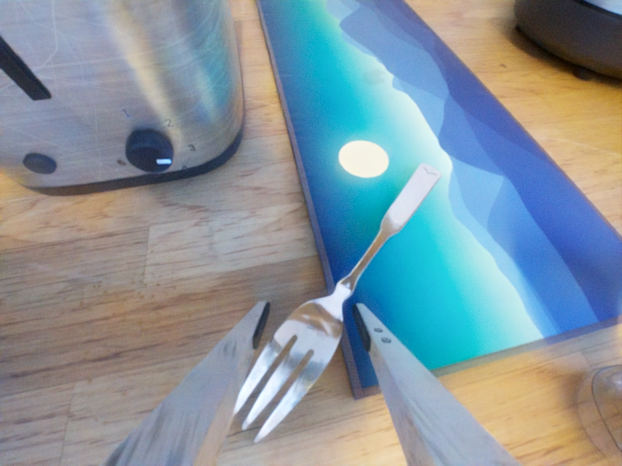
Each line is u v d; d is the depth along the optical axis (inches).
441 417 2.29
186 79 4.78
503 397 4.64
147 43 4.03
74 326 5.05
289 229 6.30
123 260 5.78
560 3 9.12
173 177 6.48
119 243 5.99
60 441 4.15
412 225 6.27
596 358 5.00
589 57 9.16
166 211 6.46
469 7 13.32
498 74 10.10
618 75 9.25
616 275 5.75
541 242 6.13
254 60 10.08
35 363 4.71
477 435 2.11
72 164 5.47
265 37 10.74
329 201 6.57
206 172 6.75
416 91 9.07
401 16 12.13
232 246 6.03
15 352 4.79
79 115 4.61
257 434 4.30
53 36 3.58
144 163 5.38
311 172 7.04
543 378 4.81
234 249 5.99
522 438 4.34
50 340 4.91
